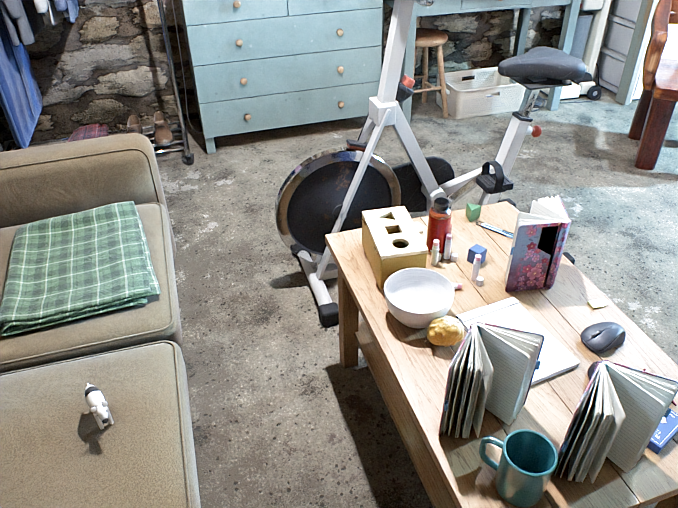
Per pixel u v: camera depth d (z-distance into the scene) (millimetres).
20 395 1092
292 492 1371
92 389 1014
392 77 1625
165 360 1177
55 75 2908
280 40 2646
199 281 2050
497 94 3491
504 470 834
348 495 1362
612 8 3371
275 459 1447
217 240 2261
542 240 1190
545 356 1093
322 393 1621
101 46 2901
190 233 2305
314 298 1961
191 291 2004
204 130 2794
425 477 1237
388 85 1637
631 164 2727
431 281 1236
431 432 972
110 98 3081
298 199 1792
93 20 2806
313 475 1408
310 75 2790
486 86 3450
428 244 1375
